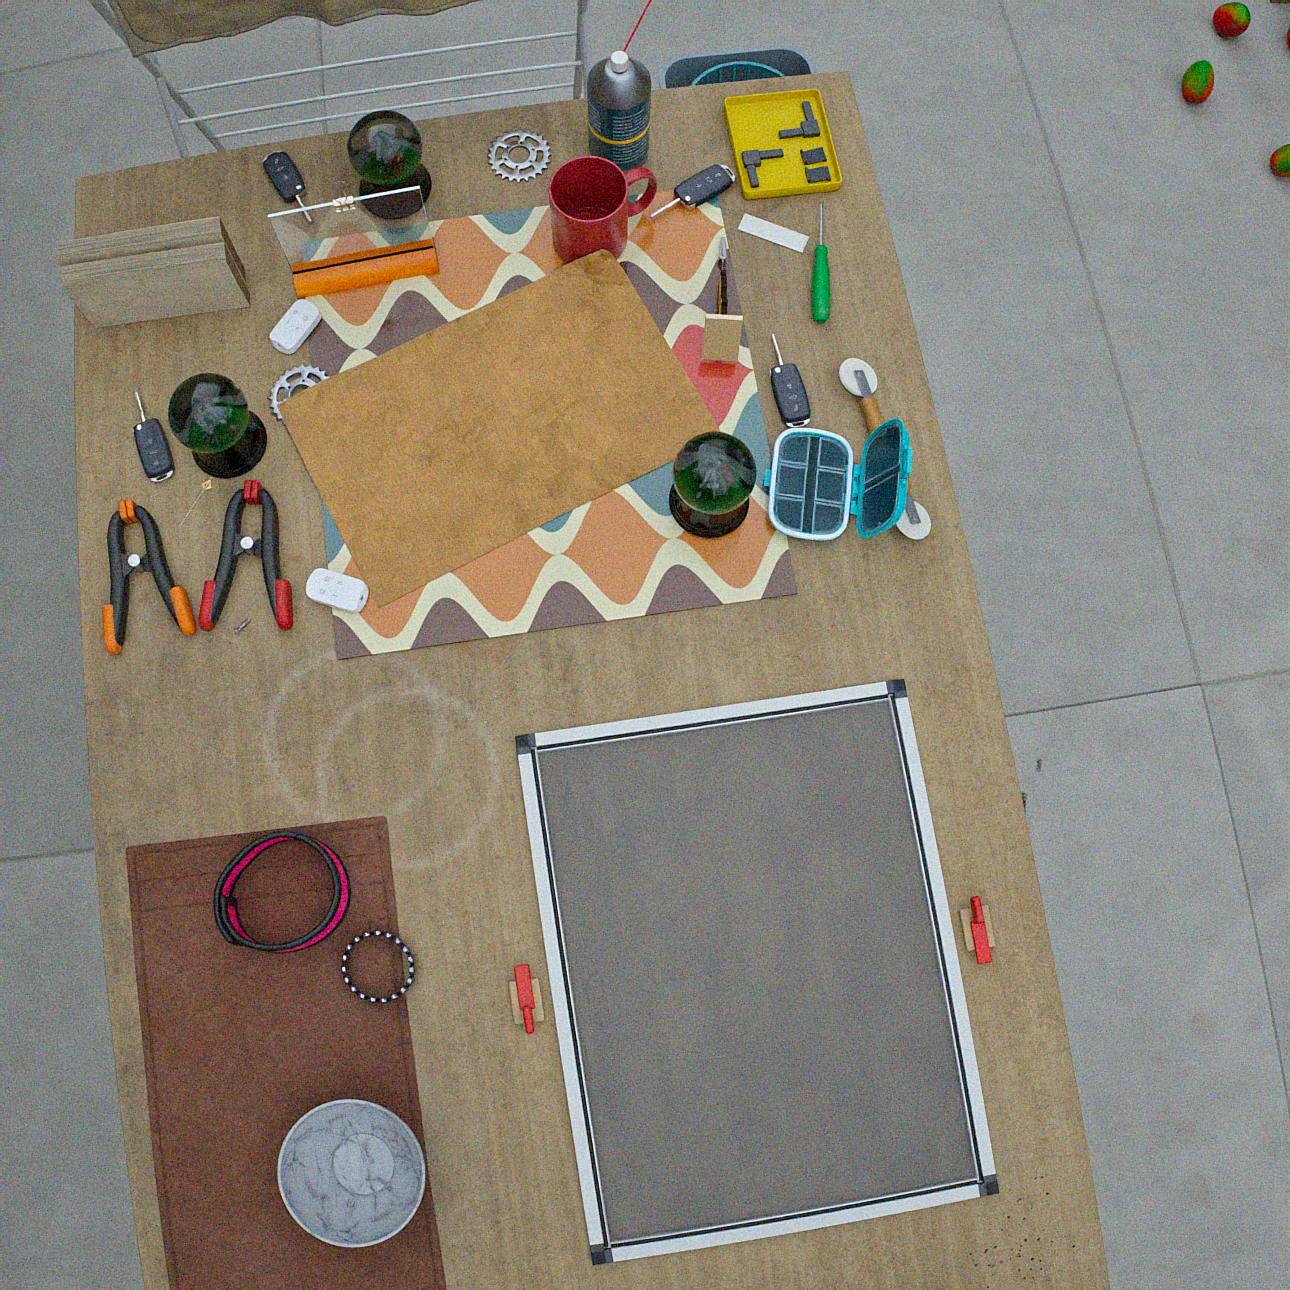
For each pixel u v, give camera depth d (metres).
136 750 1.273
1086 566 2.239
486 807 1.265
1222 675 2.195
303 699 1.288
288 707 1.286
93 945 2.055
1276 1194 1.979
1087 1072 2.030
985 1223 1.174
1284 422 2.315
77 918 2.066
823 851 1.259
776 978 1.229
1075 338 2.346
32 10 2.511
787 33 2.504
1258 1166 1.991
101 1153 1.973
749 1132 1.194
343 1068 1.200
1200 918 2.092
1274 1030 2.049
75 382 1.369
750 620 1.315
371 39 2.488
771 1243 1.169
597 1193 1.172
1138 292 2.374
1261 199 2.434
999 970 1.233
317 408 1.354
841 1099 1.202
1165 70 2.506
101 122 2.438
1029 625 2.211
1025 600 2.222
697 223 1.421
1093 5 2.543
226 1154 1.177
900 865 1.257
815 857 1.258
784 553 1.329
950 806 1.272
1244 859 2.117
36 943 2.054
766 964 1.233
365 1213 1.148
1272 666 2.200
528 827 1.253
